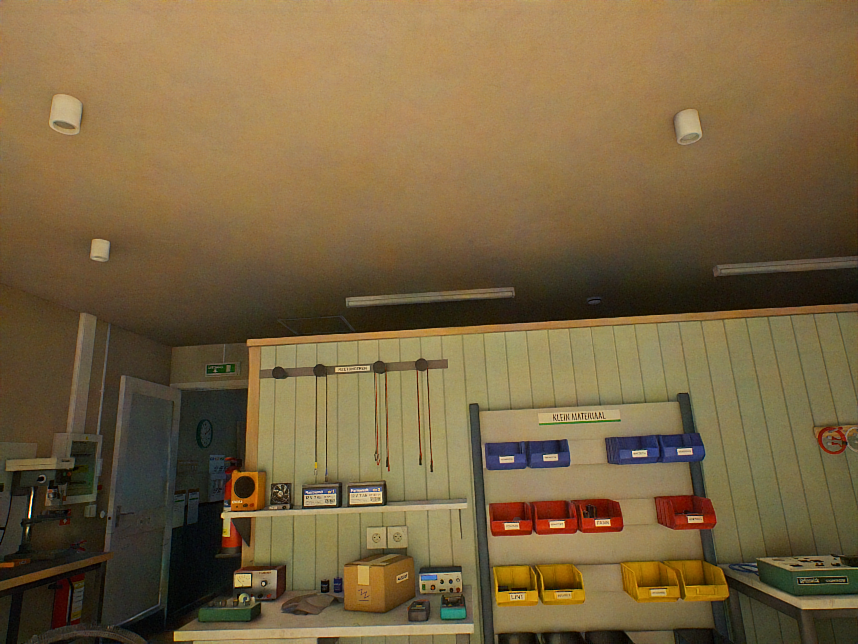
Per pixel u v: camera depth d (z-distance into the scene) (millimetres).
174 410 4957
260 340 2574
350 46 1553
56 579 2845
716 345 2429
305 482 2412
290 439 2463
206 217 2565
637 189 2481
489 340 2509
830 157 2277
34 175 2143
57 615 3475
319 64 1618
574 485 2236
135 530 4247
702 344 2434
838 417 2316
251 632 1769
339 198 2439
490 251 3148
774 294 4319
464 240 2972
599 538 2180
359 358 2533
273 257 3092
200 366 5138
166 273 3266
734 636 2106
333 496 2184
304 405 2498
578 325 2481
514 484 2254
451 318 4610
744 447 2315
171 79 1652
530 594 1961
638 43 1591
